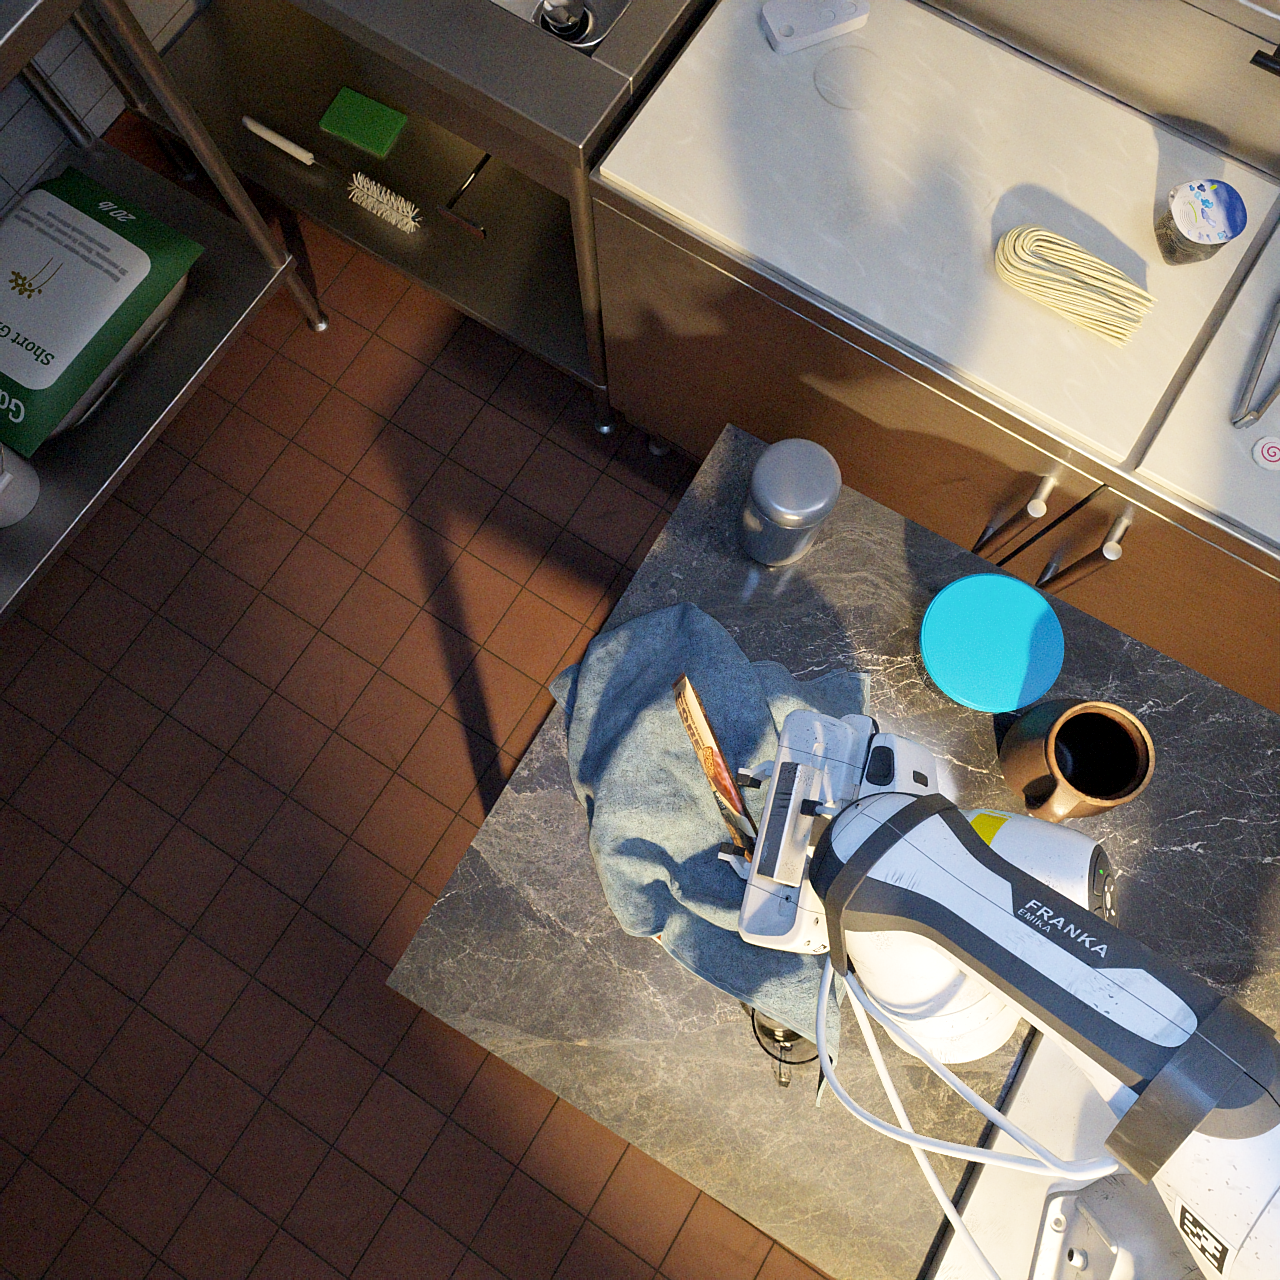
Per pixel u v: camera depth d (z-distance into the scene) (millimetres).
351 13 1081
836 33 1067
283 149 1776
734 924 835
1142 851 963
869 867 503
